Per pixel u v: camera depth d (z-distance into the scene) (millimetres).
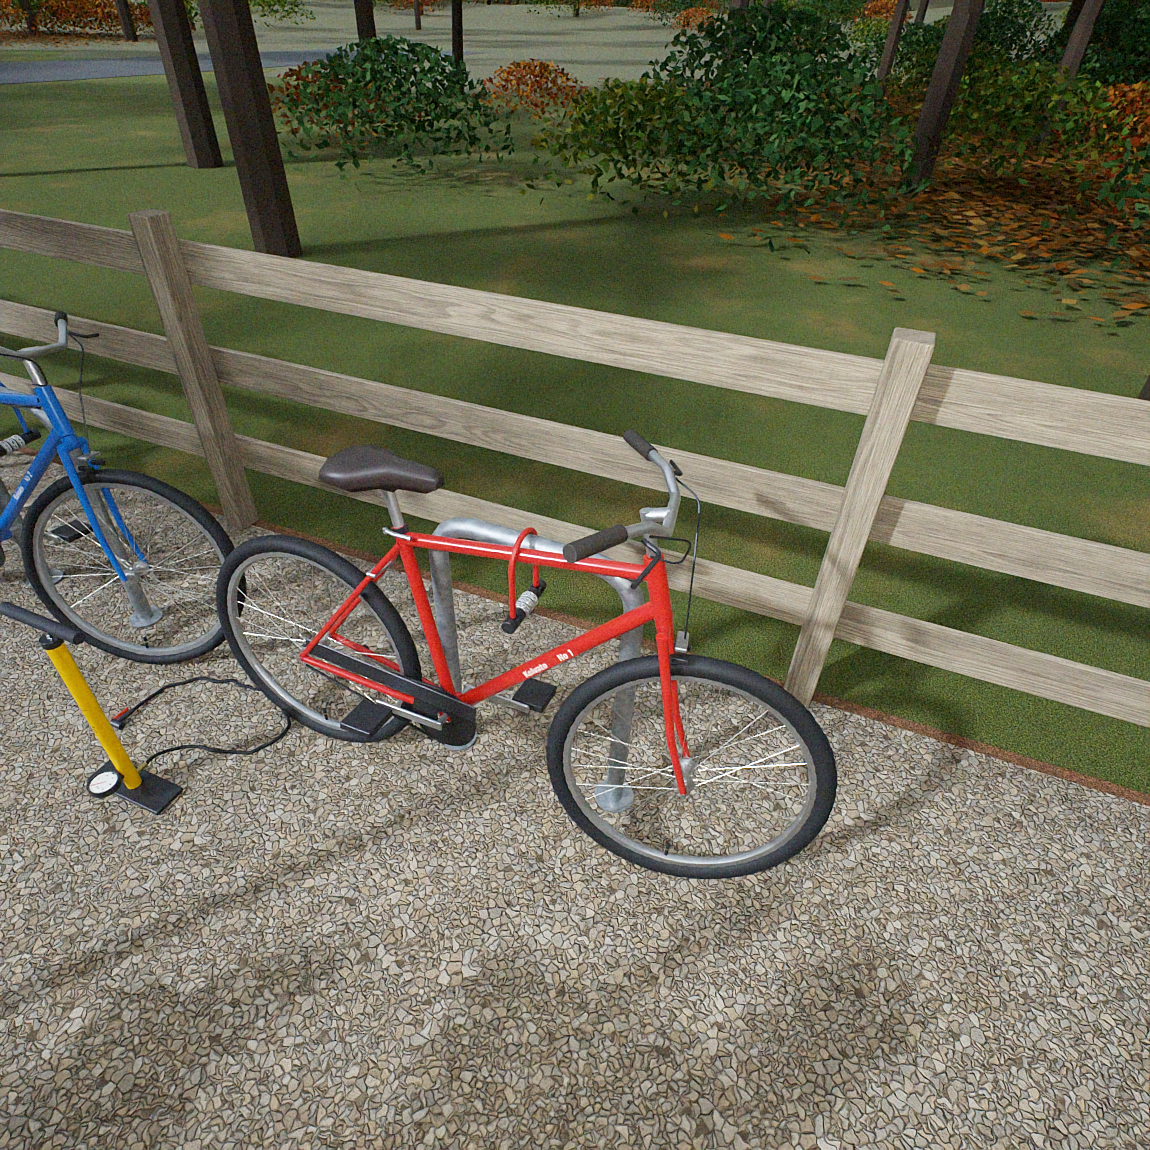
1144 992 1642
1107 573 1763
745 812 1979
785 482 1966
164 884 1768
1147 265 6580
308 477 2739
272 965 1629
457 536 1640
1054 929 1750
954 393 1669
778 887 1812
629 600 1535
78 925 1685
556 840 1895
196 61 8577
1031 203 8627
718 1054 1517
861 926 1741
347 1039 1517
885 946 1705
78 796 1953
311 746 2108
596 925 1723
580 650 1591
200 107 8749
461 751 2111
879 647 2148
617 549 2336
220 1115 1408
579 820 1788
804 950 1692
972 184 9449
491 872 1819
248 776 2020
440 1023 1547
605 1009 1579
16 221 2581
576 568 1492
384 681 1841
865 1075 1495
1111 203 8660
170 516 3009
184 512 2097
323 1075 1465
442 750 2111
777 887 1812
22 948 1640
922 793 2046
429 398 2291
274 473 2805
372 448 1628
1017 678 2024
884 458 1729
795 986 1628
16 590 2610
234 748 2094
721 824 1948
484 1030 1539
